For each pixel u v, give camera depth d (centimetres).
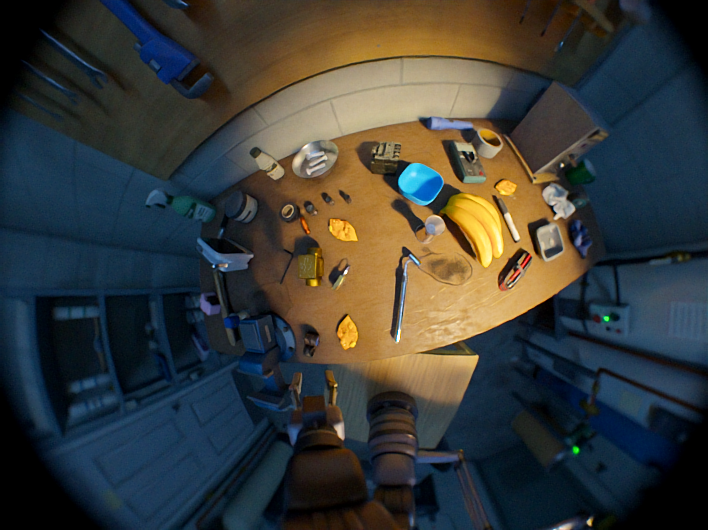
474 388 85.1
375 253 34.4
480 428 70.1
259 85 19.1
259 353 26.0
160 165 22.1
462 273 30.4
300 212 39.5
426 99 31.5
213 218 47.2
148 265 59.1
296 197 40.7
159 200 25.5
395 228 34.7
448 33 12.0
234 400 86.6
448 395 36.8
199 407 52.2
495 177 32.4
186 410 41.2
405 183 35.2
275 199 42.0
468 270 30.2
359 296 33.3
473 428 72.2
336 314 33.4
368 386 42.6
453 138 36.4
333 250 36.1
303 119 33.2
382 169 35.1
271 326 31.2
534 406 56.9
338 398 43.0
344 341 31.2
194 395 55.0
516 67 14.9
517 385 74.2
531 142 24.9
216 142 28.6
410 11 8.9
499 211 30.9
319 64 18.7
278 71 17.7
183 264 92.6
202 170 34.8
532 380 56.4
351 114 35.2
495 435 61.9
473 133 35.7
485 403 78.0
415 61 20.4
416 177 35.2
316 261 30.7
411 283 32.0
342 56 17.9
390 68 22.5
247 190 45.4
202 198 47.0
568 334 43.8
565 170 27.1
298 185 41.4
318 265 32.3
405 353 29.3
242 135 30.8
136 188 22.3
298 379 15.7
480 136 30.1
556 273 24.4
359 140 41.0
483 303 28.2
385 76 24.6
